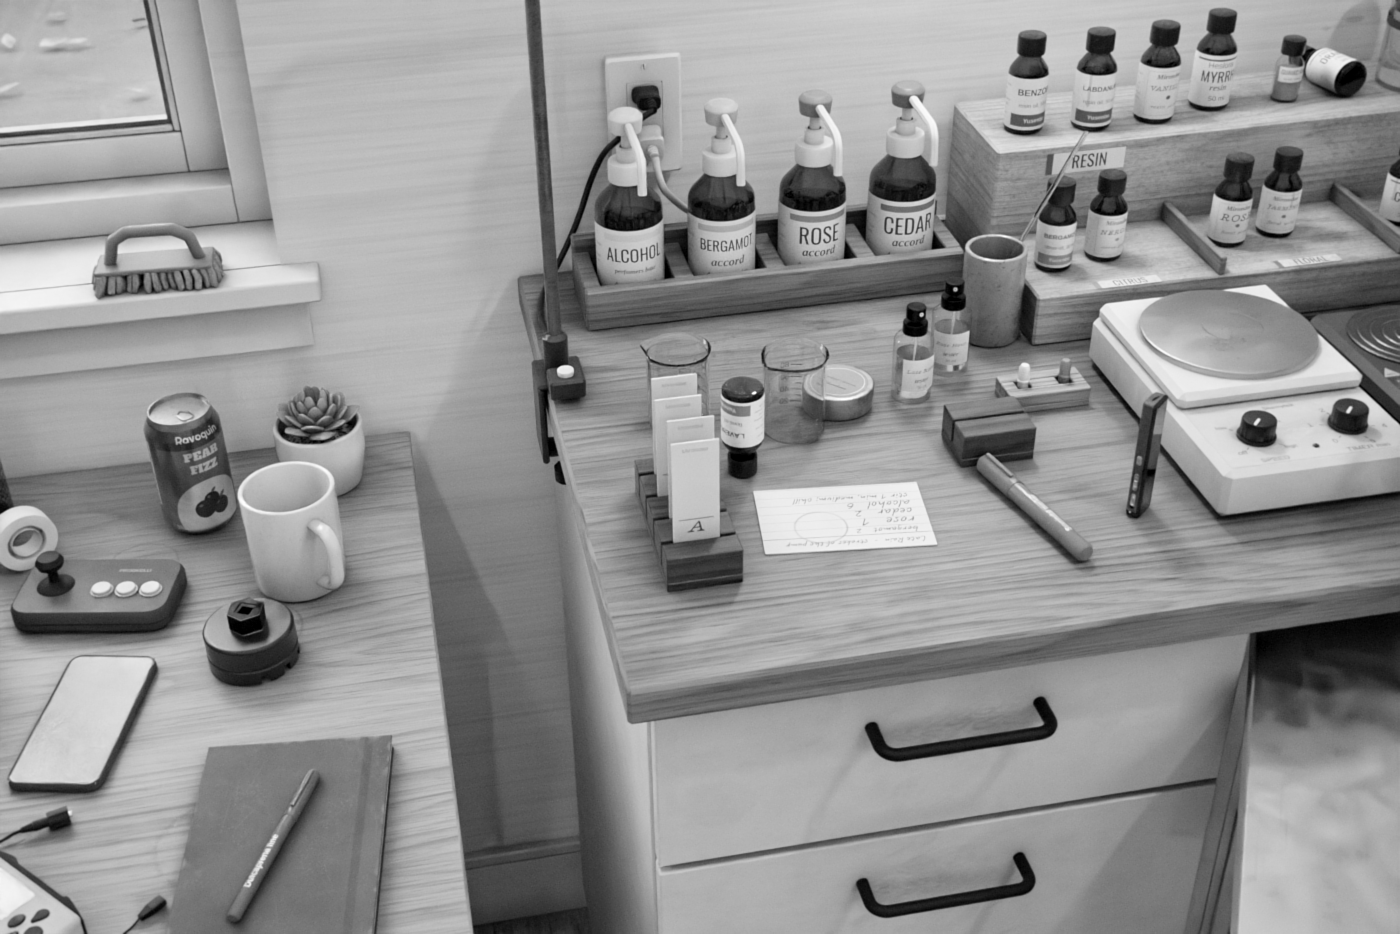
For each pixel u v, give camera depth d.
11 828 1.245
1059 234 1.476
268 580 1.452
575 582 1.639
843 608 1.187
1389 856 1.102
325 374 1.659
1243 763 1.230
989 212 1.554
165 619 1.430
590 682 1.613
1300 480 1.254
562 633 1.897
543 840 2.069
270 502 1.483
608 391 1.440
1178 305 1.411
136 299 1.536
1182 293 1.428
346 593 1.472
